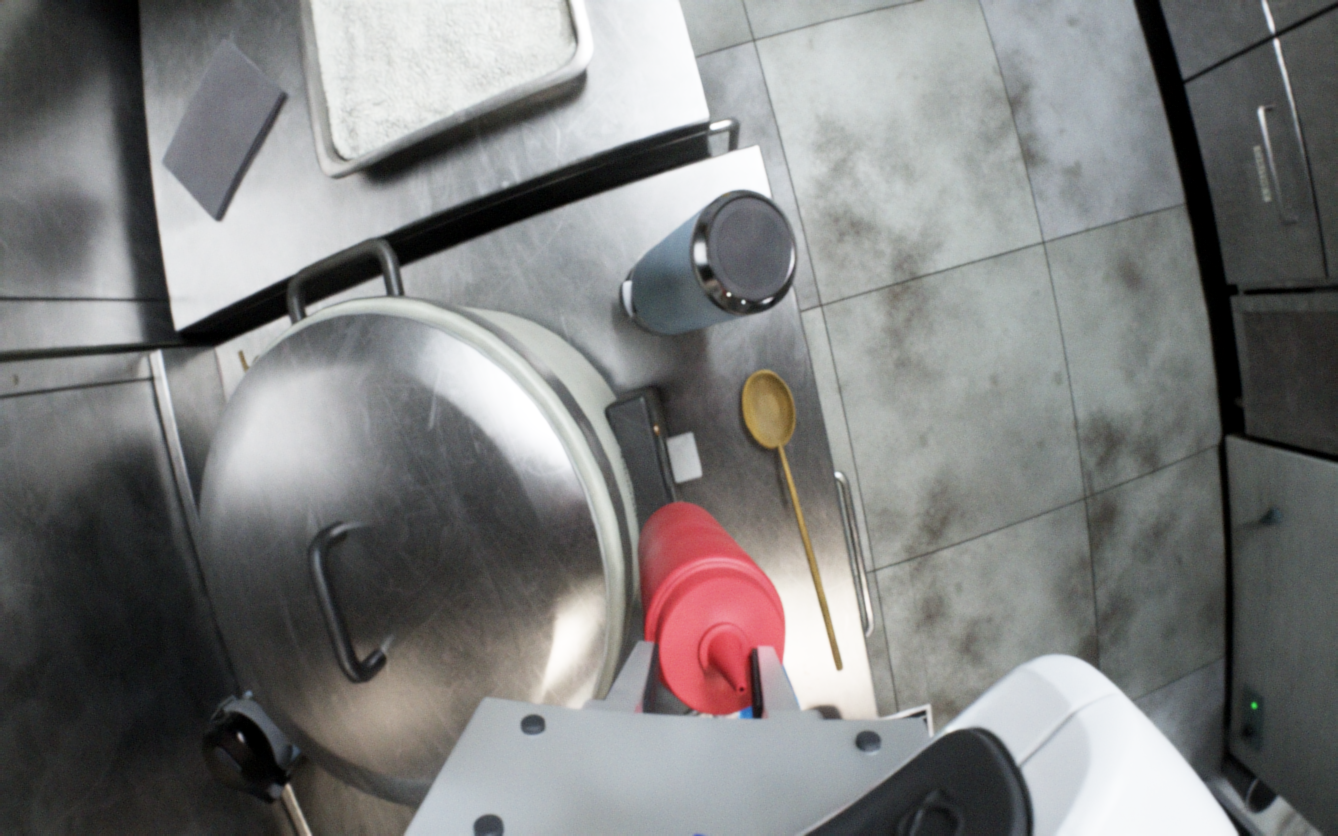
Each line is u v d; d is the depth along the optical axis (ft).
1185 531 4.765
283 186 2.224
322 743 1.530
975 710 0.193
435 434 1.413
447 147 2.157
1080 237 4.668
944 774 0.179
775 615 0.701
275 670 1.514
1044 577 4.920
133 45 2.314
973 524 4.940
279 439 1.451
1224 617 4.782
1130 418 4.744
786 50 4.763
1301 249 3.232
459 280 2.291
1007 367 4.815
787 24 4.743
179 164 2.230
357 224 2.208
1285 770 3.847
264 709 1.577
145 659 1.779
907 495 4.970
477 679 1.446
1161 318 4.648
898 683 5.103
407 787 1.528
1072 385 4.774
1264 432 3.956
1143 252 4.619
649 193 2.207
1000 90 4.631
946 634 5.033
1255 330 3.904
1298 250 3.263
